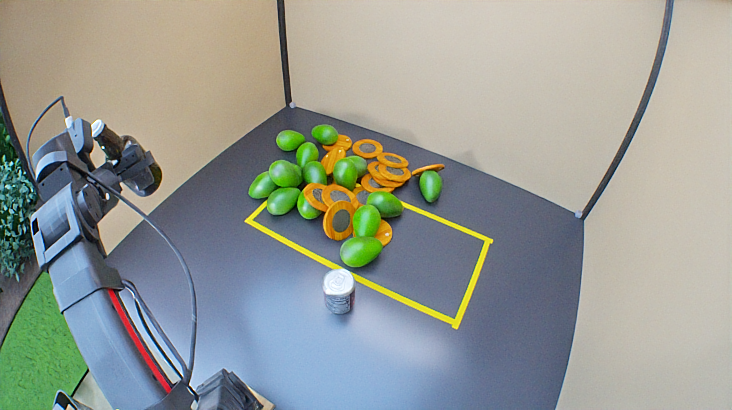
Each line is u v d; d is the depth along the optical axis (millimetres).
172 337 587
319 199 813
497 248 797
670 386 179
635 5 399
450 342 622
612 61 550
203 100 875
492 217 874
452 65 833
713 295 166
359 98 1084
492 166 981
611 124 656
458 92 880
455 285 721
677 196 345
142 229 794
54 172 193
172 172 874
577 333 594
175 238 781
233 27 837
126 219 758
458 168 1019
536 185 928
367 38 908
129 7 490
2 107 244
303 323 647
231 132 1051
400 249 791
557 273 737
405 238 816
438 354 603
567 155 801
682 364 177
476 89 843
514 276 736
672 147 387
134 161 331
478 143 956
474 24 715
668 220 364
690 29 241
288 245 788
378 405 527
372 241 730
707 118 240
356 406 525
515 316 658
